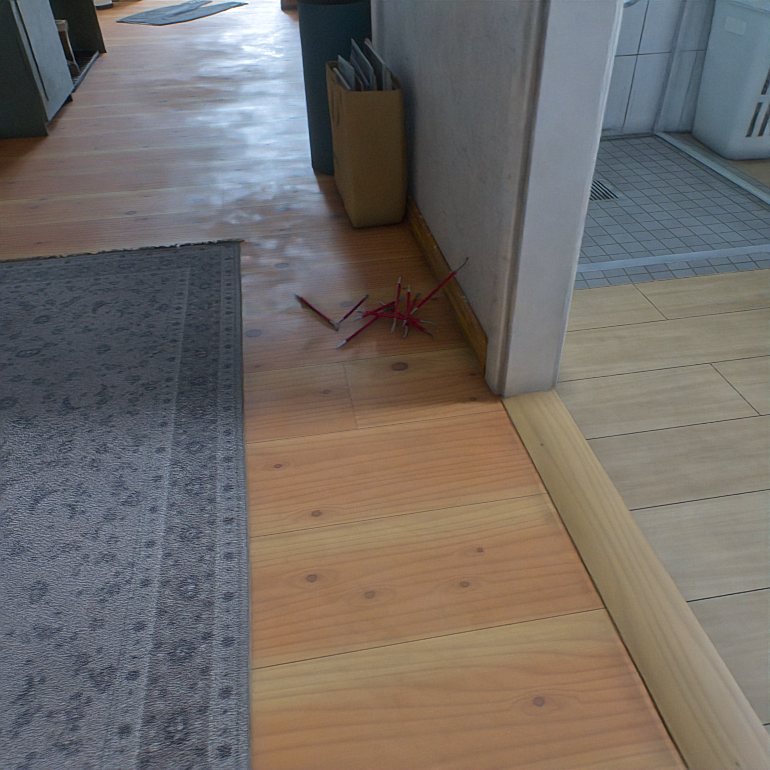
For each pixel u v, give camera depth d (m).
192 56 3.324
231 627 0.803
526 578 0.855
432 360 1.238
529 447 1.043
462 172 1.224
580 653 0.773
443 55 1.256
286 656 0.777
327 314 1.374
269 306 1.404
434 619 0.811
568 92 0.843
